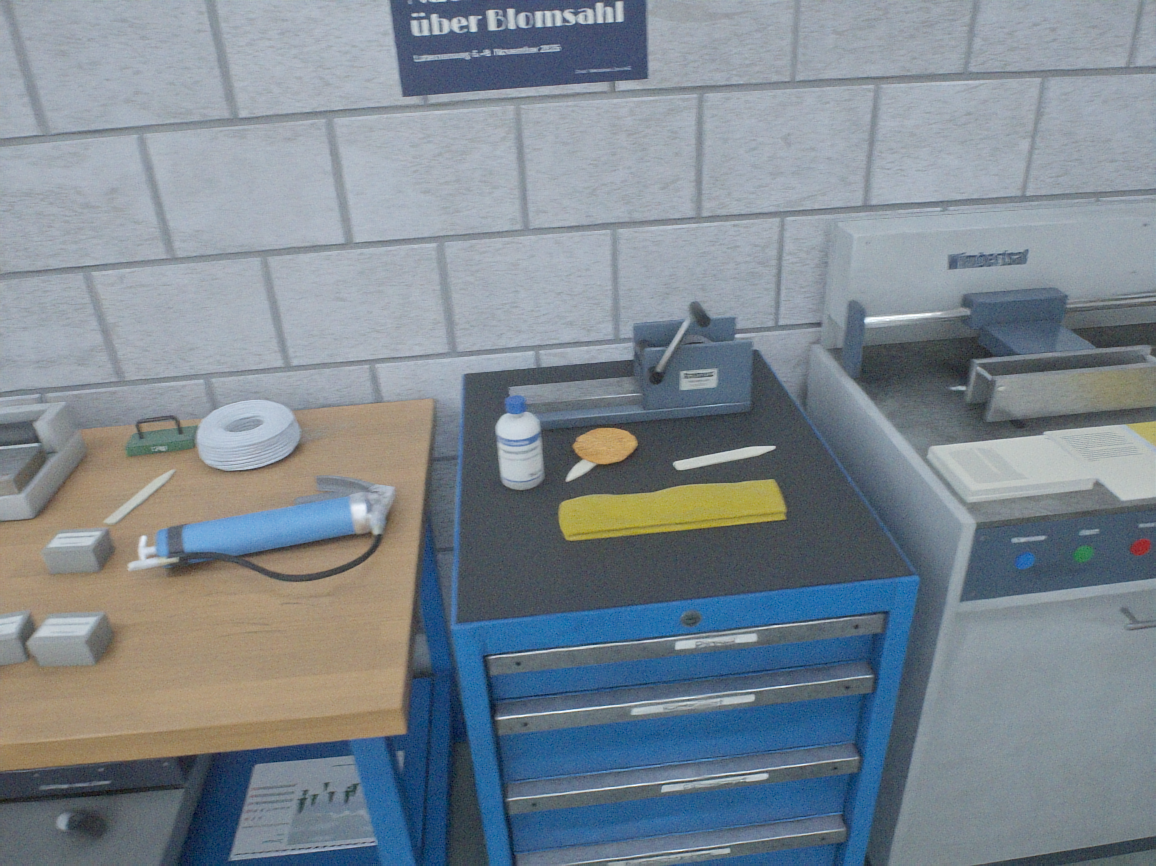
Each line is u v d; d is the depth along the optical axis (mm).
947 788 1452
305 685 1015
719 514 1176
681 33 1434
